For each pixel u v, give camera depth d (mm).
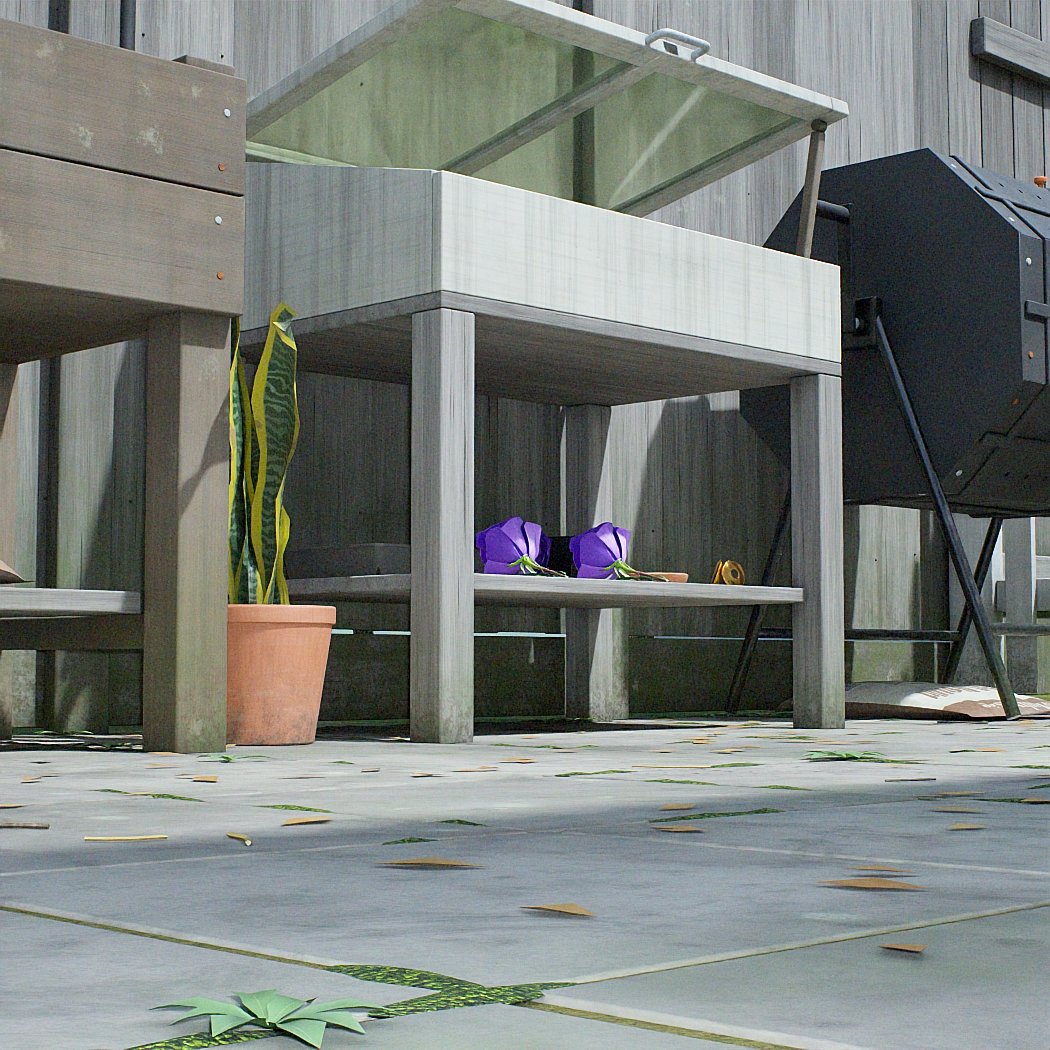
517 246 2588
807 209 3102
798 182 4046
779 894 840
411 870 936
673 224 3752
